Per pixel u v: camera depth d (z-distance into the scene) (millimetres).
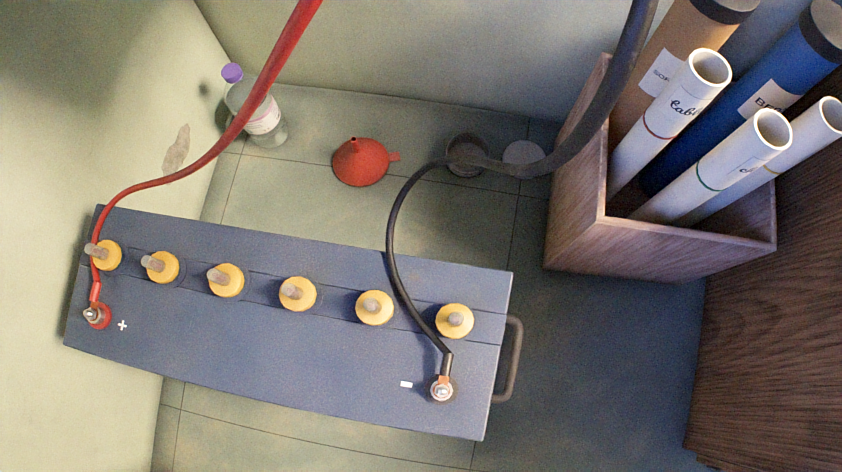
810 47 495
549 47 844
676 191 665
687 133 849
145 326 564
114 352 555
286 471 949
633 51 159
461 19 808
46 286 597
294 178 1077
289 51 210
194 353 559
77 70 573
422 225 1060
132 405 861
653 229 695
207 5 831
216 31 920
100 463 749
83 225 666
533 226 1064
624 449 969
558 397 991
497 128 1109
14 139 488
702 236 693
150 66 747
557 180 1012
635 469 959
